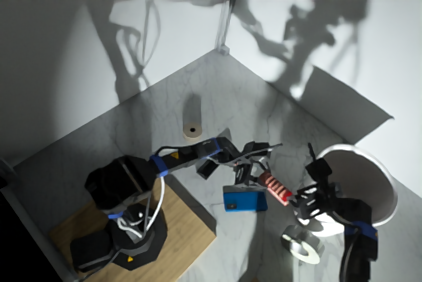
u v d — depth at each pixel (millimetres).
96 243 856
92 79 1028
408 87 976
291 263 968
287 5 1129
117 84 1146
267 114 1325
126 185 560
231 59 1503
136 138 1157
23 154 1018
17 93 838
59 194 990
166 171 634
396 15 884
